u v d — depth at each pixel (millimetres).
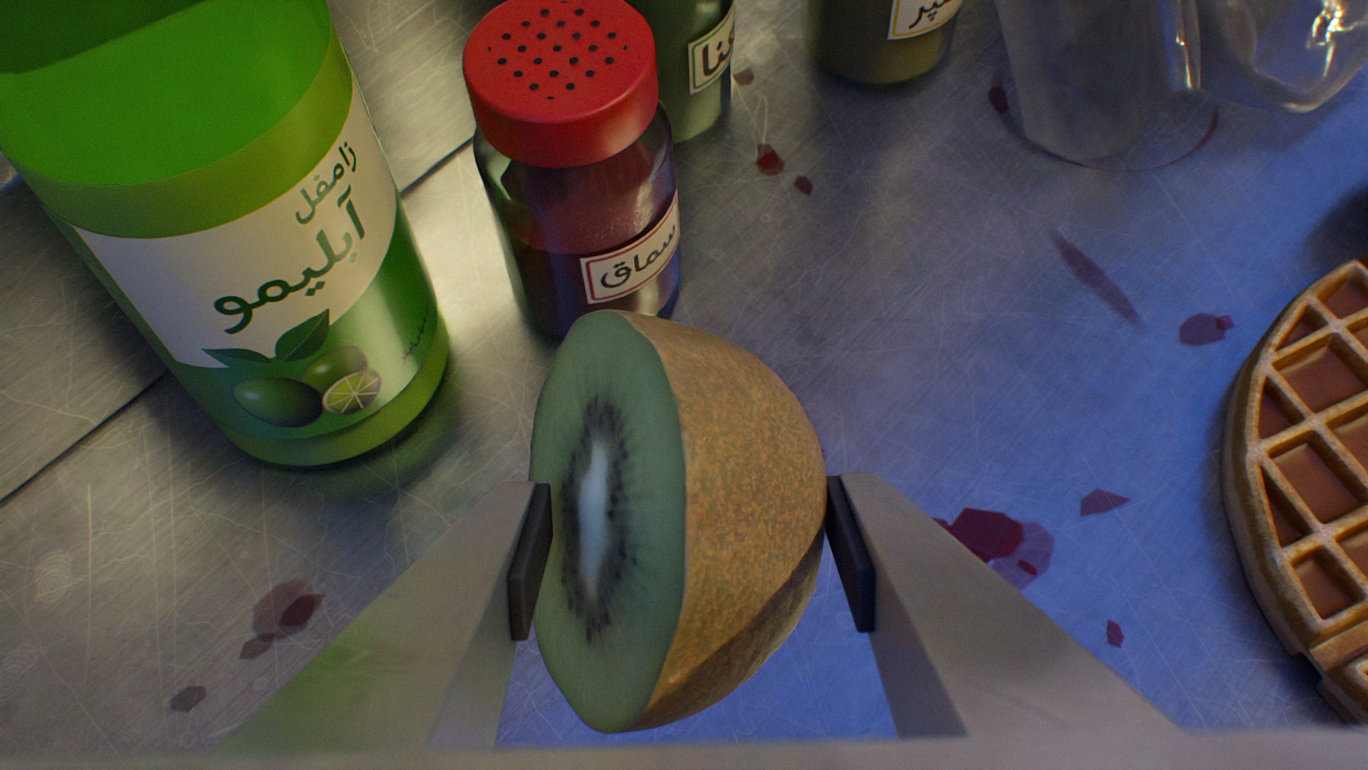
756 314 340
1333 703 270
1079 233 350
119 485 320
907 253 349
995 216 355
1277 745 56
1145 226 350
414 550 305
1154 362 325
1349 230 346
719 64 352
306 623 296
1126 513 301
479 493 313
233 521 312
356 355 282
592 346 163
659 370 145
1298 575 278
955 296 340
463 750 57
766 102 385
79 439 327
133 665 292
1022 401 320
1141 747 56
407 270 288
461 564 134
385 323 284
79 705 287
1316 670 278
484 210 366
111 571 306
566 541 169
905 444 315
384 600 124
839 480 165
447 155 377
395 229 277
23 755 281
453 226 363
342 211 250
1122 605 288
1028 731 93
